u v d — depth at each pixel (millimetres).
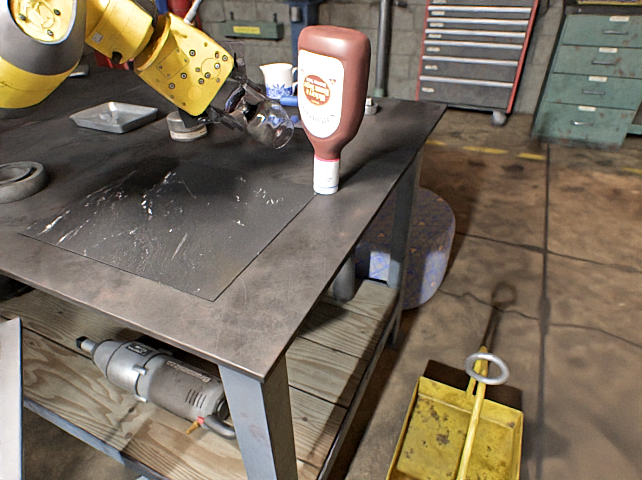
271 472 601
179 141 866
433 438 1188
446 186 2461
